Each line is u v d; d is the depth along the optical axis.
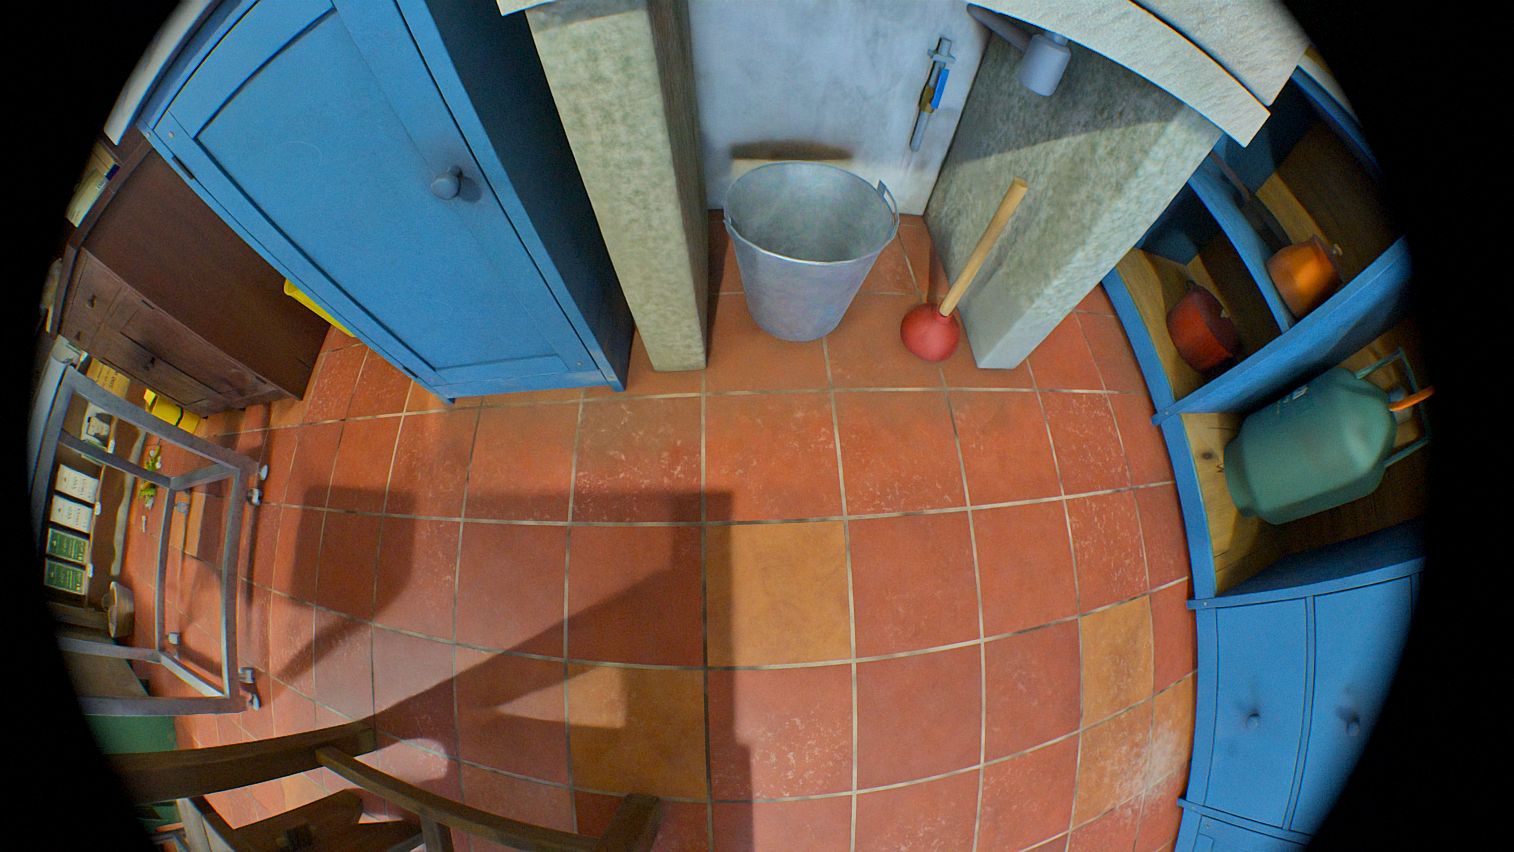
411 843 0.427
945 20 0.461
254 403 0.819
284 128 0.183
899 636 0.624
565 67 0.256
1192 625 0.548
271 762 0.283
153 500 0.742
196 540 0.693
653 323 0.649
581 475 0.743
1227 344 0.559
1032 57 0.331
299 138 0.203
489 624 0.648
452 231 0.386
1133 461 0.702
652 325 0.654
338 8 0.111
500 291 0.501
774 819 0.519
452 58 0.199
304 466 0.775
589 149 0.346
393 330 0.543
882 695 0.590
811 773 0.548
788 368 0.804
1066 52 0.292
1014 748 0.527
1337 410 0.235
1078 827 0.430
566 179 0.468
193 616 0.592
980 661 0.595
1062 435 0.733
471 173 0.313
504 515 0.720
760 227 0.770
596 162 0.363
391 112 0.226
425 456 0.769
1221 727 0.357
